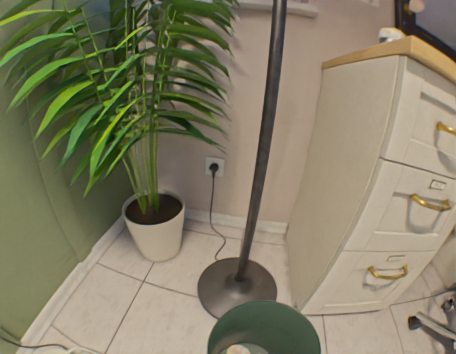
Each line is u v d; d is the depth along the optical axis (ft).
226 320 1.075
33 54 0.780
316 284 1.420
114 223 2.627
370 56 0.896
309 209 2.026
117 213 2.704
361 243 1.086
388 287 1.301
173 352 1.330
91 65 1.654
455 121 0.623
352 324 1.555
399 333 1.262
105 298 1.697
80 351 1.054
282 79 2.118
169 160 2.856
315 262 1.544
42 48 0.799
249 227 1.572
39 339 0.929
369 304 1.416
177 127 2.608
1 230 0.859
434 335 1.004
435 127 0.689
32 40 0.528
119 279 1.976
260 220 3.043
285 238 2.930
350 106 1.251
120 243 2.506
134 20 1.501
